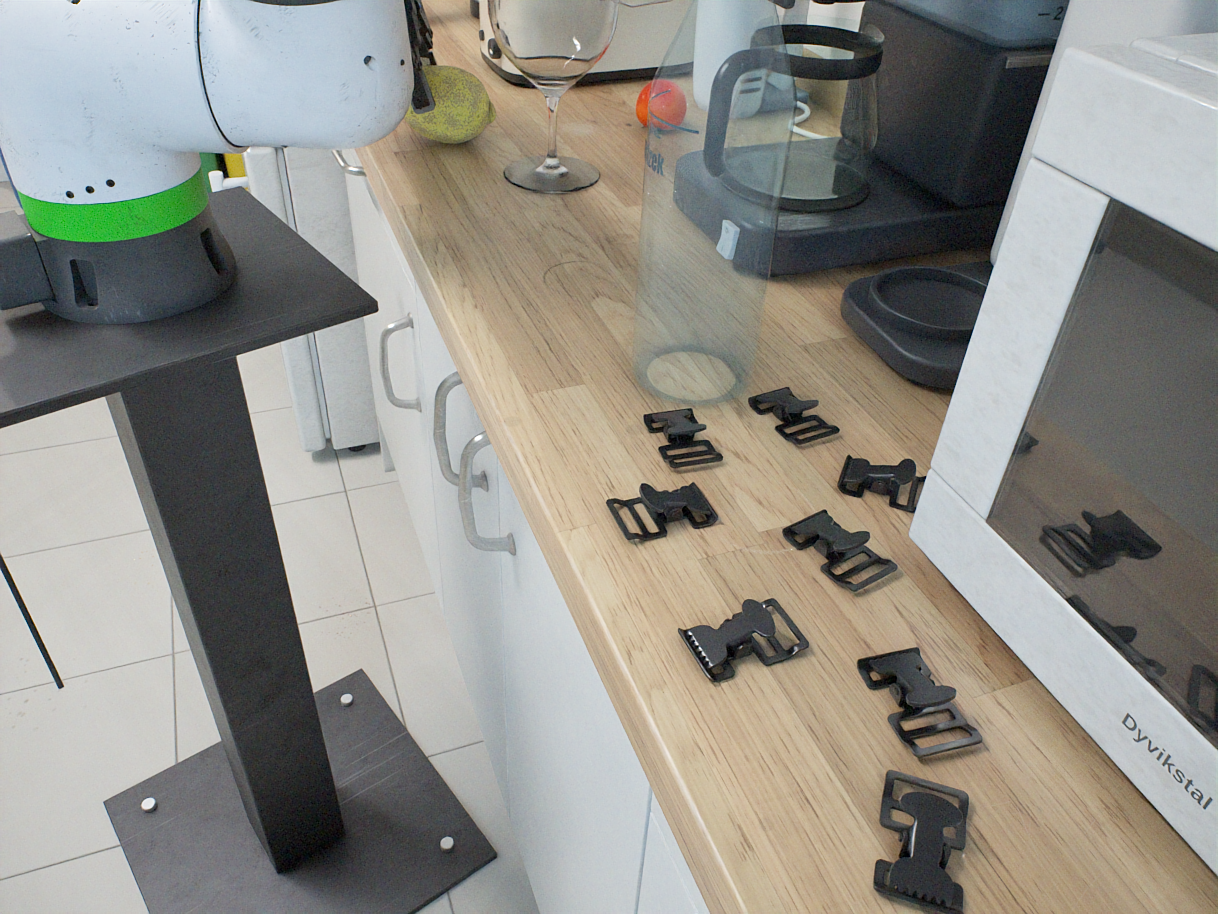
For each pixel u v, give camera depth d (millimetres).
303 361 1822
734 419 621
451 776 1418
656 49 1176
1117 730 400
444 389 832
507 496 832
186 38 634
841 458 593
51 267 734
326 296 798
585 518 538
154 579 1710
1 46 636
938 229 799
